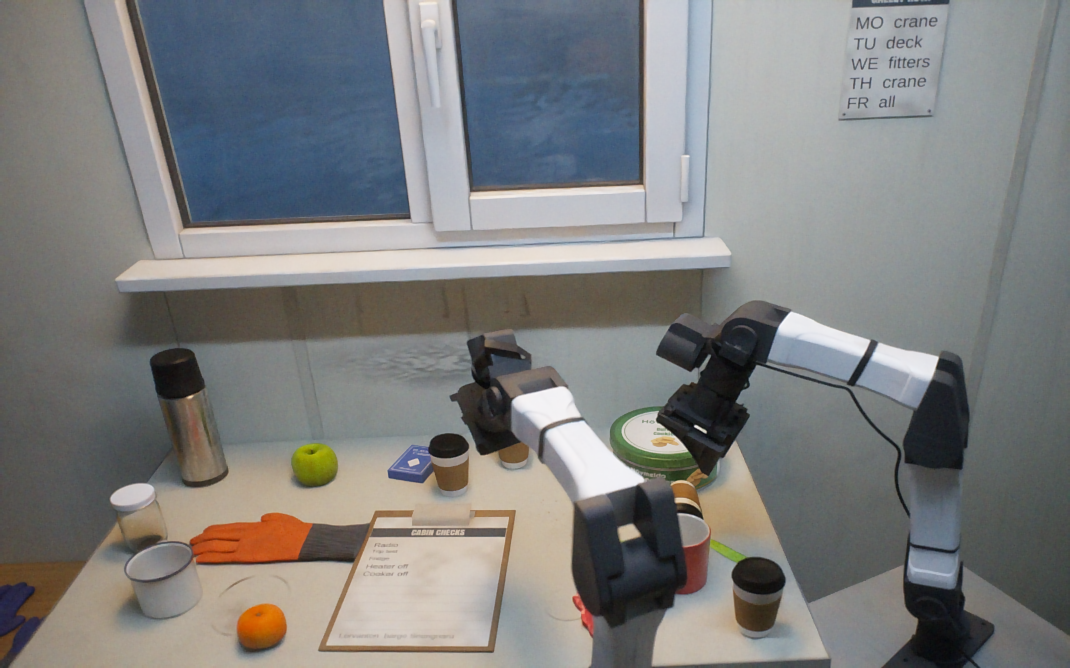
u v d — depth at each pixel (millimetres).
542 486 1462
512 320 1534
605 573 768
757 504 1390
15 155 1380
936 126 1387
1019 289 1525
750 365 1107
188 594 1202
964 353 1583
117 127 1363
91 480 1677
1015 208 1452
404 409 1616
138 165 1385
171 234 1440
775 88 1354
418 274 1386
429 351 1560
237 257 1459
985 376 1607
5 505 1701
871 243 1479
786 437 1662
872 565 1818
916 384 984
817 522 1761
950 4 1301
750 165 1411
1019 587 1855
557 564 1271
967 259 1496
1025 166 1421
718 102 1363
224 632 1168
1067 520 1772
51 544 1748
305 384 1584
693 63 1327
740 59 1333
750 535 1317
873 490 1726
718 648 1105
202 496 1476
